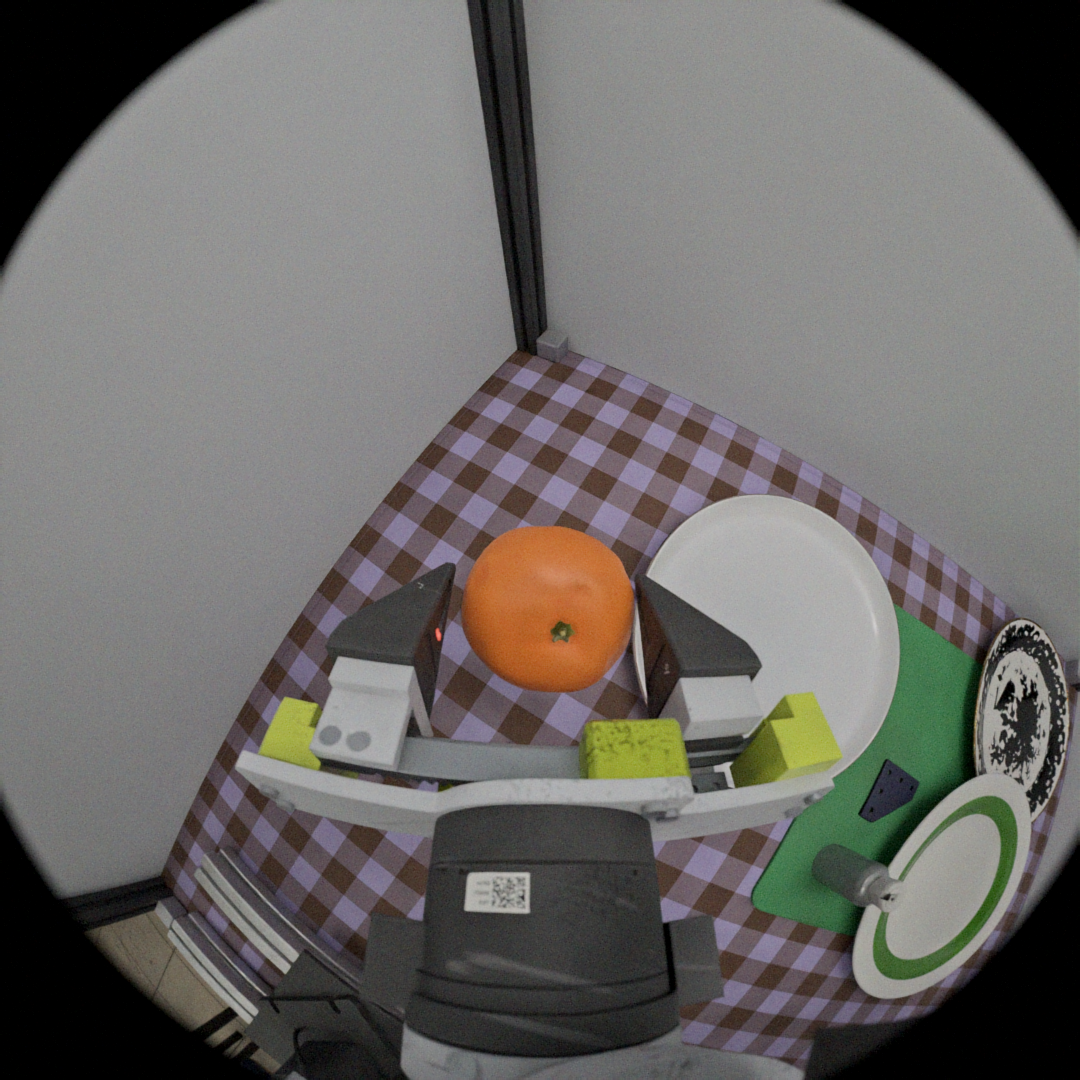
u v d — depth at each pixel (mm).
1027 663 255
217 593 244
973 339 166
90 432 116
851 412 300
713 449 397
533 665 138
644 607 143
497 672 146
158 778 218
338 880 247
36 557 101
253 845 254
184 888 220
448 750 87
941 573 325
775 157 164
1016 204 75
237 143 100
